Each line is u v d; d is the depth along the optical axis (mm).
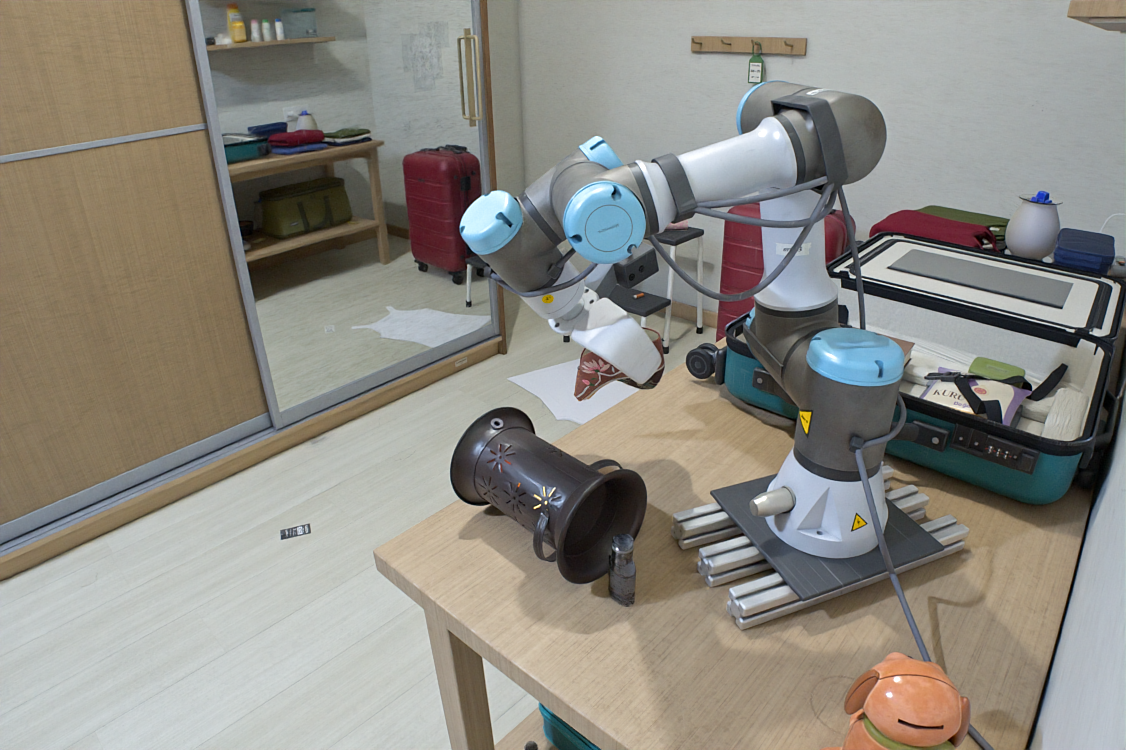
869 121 519
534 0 3090
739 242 2344
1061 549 690
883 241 1407
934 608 630
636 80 2877
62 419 1690
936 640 594
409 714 1326
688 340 2931
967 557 690
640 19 2753
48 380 1639
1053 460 705
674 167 535
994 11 1892
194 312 1891
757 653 597
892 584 663
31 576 1665
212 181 1821
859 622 622
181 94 1687
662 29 2701
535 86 3279
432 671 1425
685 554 721
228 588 1646
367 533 1844
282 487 2037
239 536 1829
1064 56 1811
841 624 621
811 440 640
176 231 1787
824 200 537
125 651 1452
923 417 796
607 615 647
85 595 1608
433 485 2041
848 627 617
